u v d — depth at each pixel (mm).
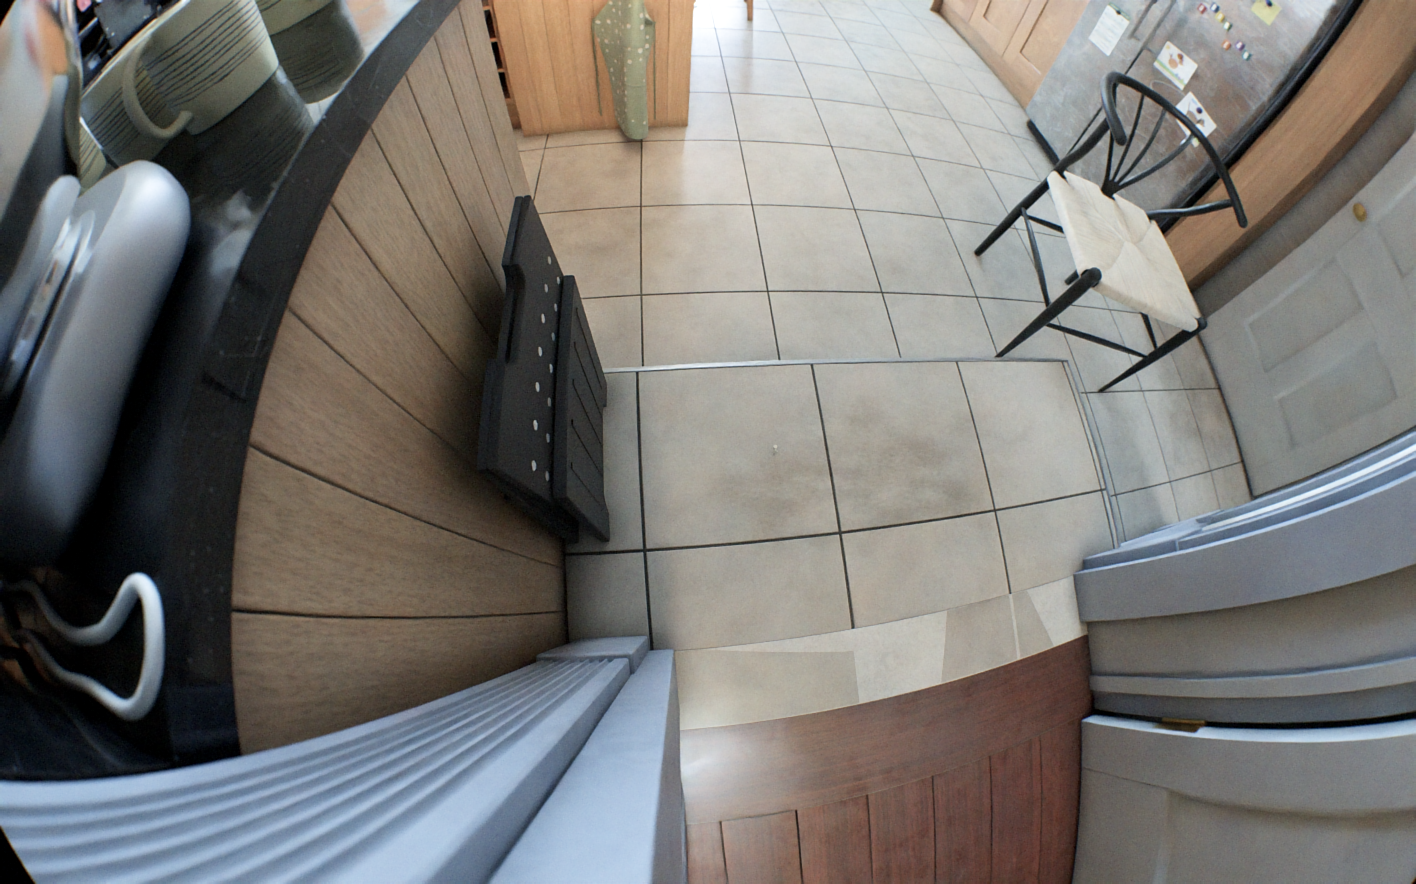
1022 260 1410
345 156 179
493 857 90
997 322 1290
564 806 137
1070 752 666
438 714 200
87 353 64
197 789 52
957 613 762
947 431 888
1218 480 1195
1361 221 519
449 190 351
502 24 994
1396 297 435
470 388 416
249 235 124
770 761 652
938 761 662
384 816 85
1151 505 1126
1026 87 1809
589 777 169
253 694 117
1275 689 310
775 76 1664
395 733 155
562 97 1287
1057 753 666
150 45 75
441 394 353
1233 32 564
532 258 442
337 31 194
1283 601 340
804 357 1175
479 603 390
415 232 299
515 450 376
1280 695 297
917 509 825
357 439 233
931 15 2261
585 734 230
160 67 93
